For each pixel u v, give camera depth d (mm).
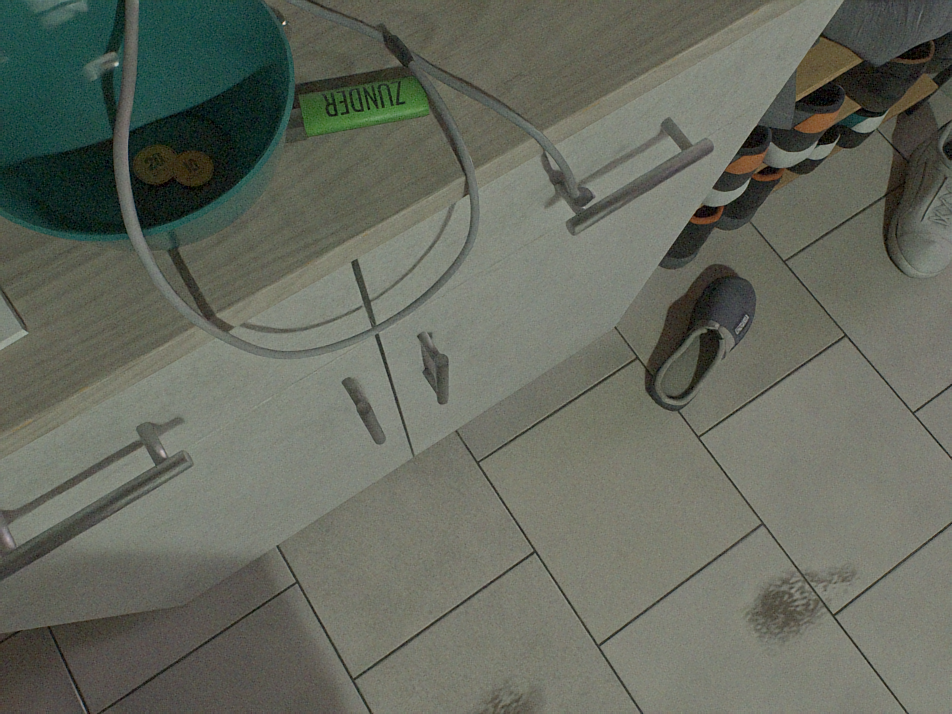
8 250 340
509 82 379
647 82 393
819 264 1309
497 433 1194
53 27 319
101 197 335
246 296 338
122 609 814
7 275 337
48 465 393
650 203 655
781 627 1121
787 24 476
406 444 976
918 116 1411
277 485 742
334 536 1136
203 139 355
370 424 585
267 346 427
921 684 1106
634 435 1202
